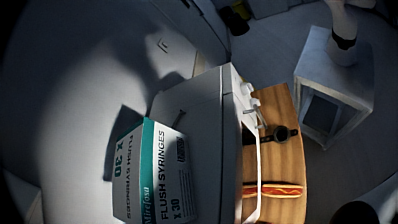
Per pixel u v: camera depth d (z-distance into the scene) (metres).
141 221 0.126
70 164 0.230
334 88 0.341
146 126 0.223
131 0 0.516
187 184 0.242
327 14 1.214
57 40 0.201
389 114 0.373
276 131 0.433
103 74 0.391
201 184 0.244
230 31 2.551
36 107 0.152
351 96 0.282
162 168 0.211
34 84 0.142
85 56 0.320
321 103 0.849
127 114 0.465
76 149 0.263
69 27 0.236
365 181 0.428
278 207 0.320
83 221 0.184
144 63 0.581
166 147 0.244
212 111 0.311
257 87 1.603
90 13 0.309
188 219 0.192
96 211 0.243
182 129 0.344
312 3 1.489
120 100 0.447
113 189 0.203
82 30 0.293
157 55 0.668
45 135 0.173
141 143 0.197
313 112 0.874
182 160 0.265
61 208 0.141
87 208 0.221
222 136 0.272
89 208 0.227
